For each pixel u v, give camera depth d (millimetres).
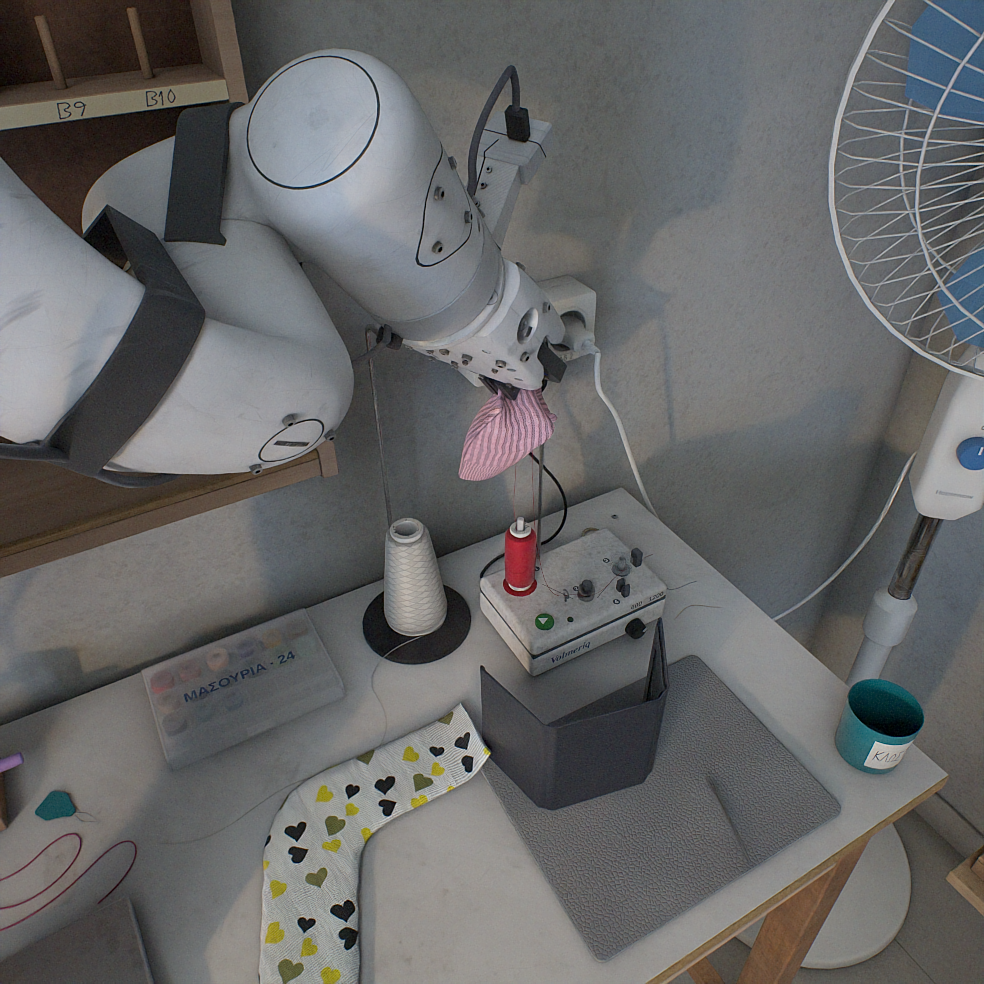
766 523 1179
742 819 603
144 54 458
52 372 227
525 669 724
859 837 595
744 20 692
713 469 1036
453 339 419
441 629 748
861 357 1067
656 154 723
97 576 671
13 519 518
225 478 539
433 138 315
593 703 689
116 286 226
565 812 610
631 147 705
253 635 761
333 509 759
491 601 740
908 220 958
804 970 1197
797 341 978
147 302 231
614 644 746
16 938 546
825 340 1006
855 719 615
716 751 650
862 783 630
